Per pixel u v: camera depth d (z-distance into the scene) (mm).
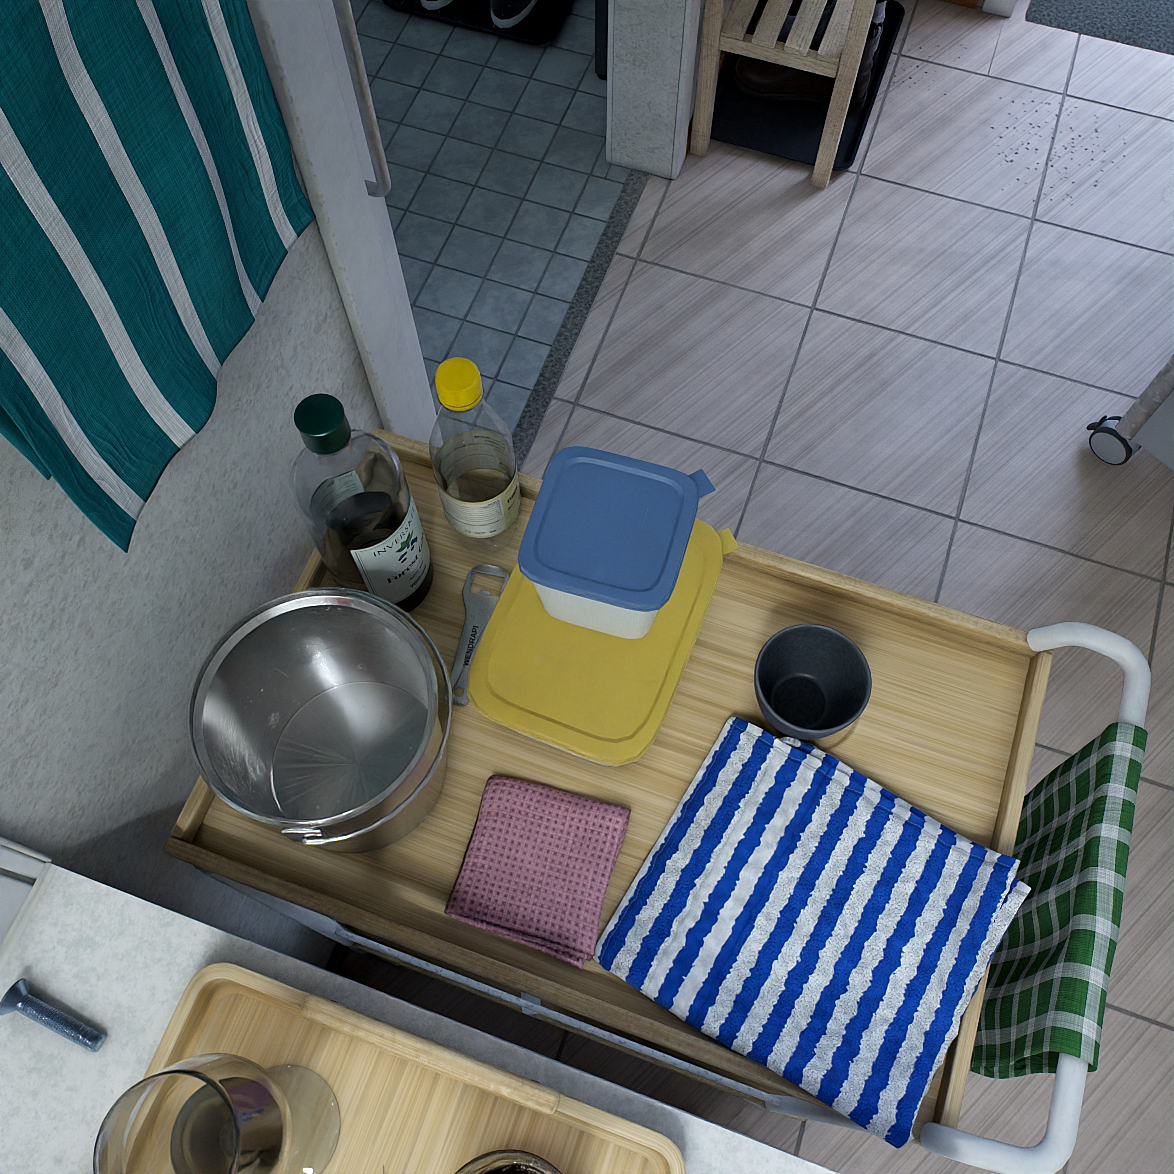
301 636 830
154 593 774
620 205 2112
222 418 789
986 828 880
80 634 703
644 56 1908
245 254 642
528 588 874
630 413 1931
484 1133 666
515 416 1930
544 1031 1531
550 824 873
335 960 1531
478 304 2026
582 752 822
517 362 1975
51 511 636
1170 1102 1488
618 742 821
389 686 927
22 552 623
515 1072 685
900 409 1928
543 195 2128
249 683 826
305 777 897
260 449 859
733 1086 1217
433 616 957
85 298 513
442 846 878
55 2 439
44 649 671
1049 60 2258
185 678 859
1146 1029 1525
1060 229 2083
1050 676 1730
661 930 835
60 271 492
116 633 743
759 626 950
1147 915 1585
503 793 878
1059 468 1878
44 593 654
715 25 1893
